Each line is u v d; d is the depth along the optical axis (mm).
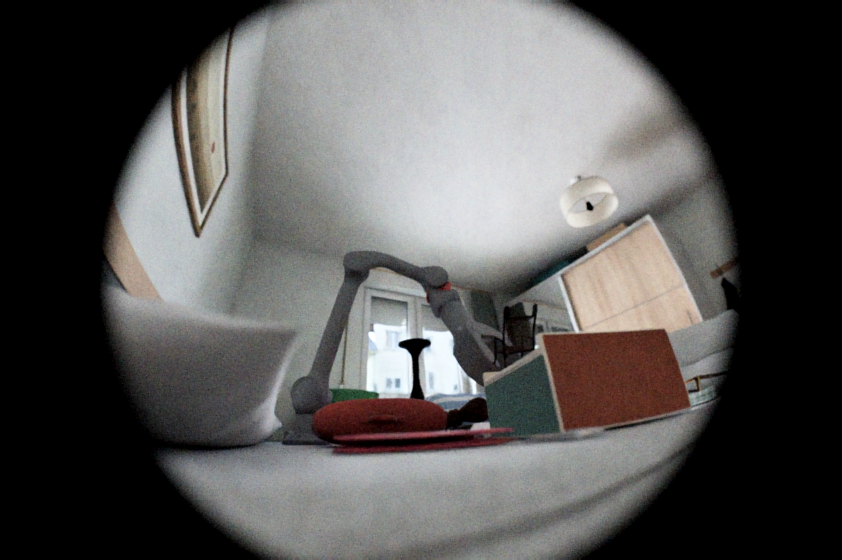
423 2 1271
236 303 2501
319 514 59
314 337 2698
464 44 1472
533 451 125
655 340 270
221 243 1702
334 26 1346
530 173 2329
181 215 1015
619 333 269
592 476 92
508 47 1484
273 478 72
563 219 2859
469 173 2311
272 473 82
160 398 91
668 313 2069
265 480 69
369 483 77
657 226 2282
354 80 1625
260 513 55
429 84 1675
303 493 67
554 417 229
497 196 2550
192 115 840
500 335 614
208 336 86
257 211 2539
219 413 115
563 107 1814
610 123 1906
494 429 210
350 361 2750
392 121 1885
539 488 83
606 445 126
